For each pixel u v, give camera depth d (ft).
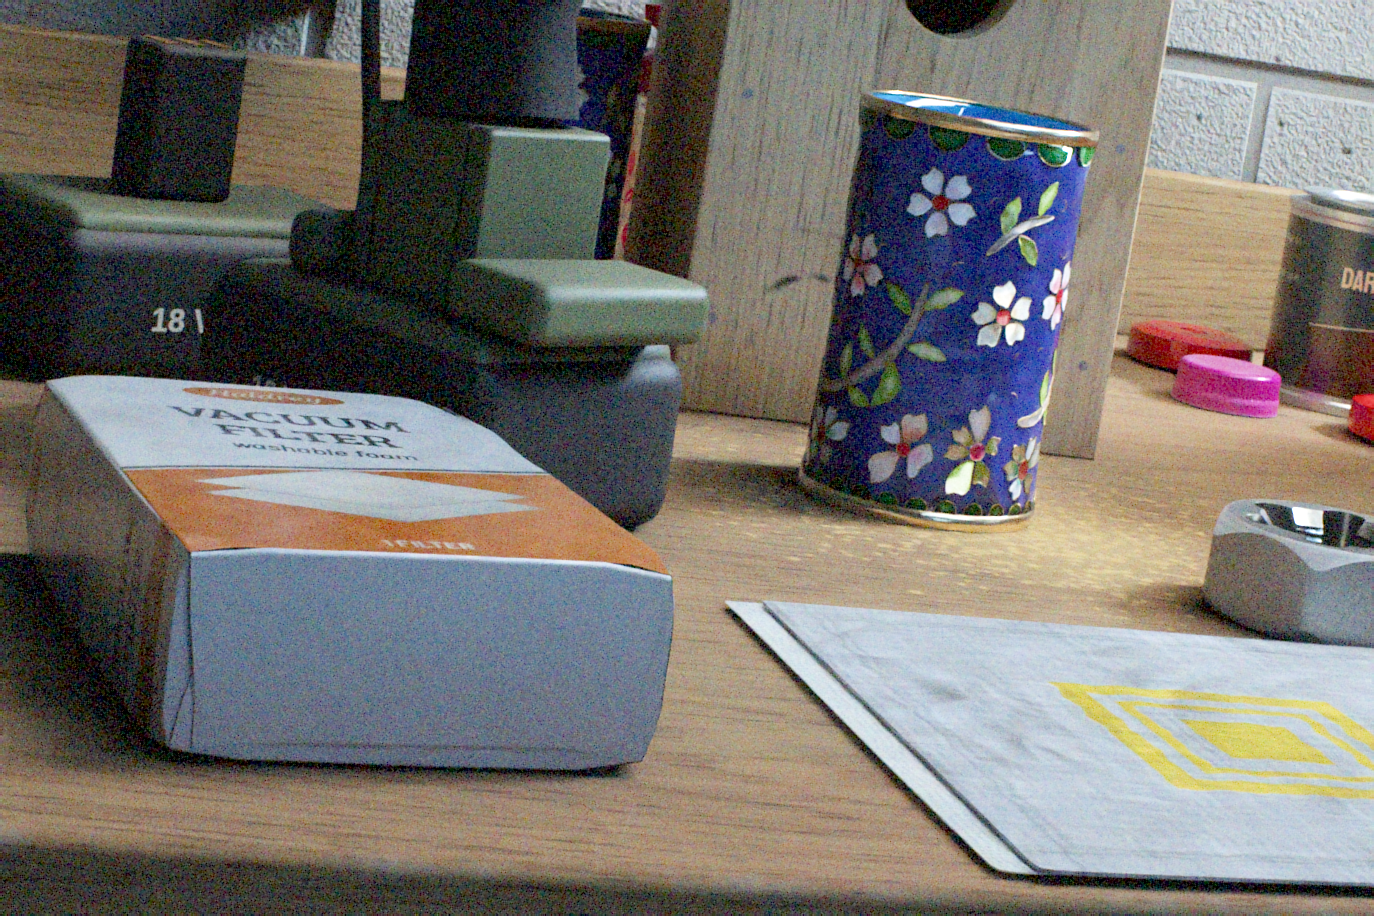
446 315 2.407
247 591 1.723
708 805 1.818
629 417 2.443
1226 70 4.135
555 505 1.938
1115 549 2.725
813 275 3.054
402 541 1.781
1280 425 3.568
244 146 3.745
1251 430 3.498
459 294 2.360
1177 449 3.292
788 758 1.938
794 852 1.756
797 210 3.036
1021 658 2.244
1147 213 4.073
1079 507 2.889
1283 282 3.766
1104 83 3.051
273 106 3.742
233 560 1.714
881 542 2.604
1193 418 3.516
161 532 1.755
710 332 3.052
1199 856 1.830
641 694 1.840
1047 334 2.697
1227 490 3.098
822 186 3.034
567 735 1.825
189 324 2.771
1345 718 2.217
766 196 3.028
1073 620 2.430
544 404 2.372
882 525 2.672
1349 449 3.477
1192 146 4.141
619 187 3.270
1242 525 2.498
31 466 2.109
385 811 1.715
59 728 1.765
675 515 2.584
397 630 1.765
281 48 3.795
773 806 1.835
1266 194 4.111
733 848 1.746
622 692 1.832
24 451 2.445
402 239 2.452
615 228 3.288
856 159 2.711
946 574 2.522
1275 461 3.316
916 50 3.015
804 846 1.769
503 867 1.663
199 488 1.834
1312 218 3.711
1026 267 2.652
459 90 2.403
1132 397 3.597
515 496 1.944
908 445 2.673
